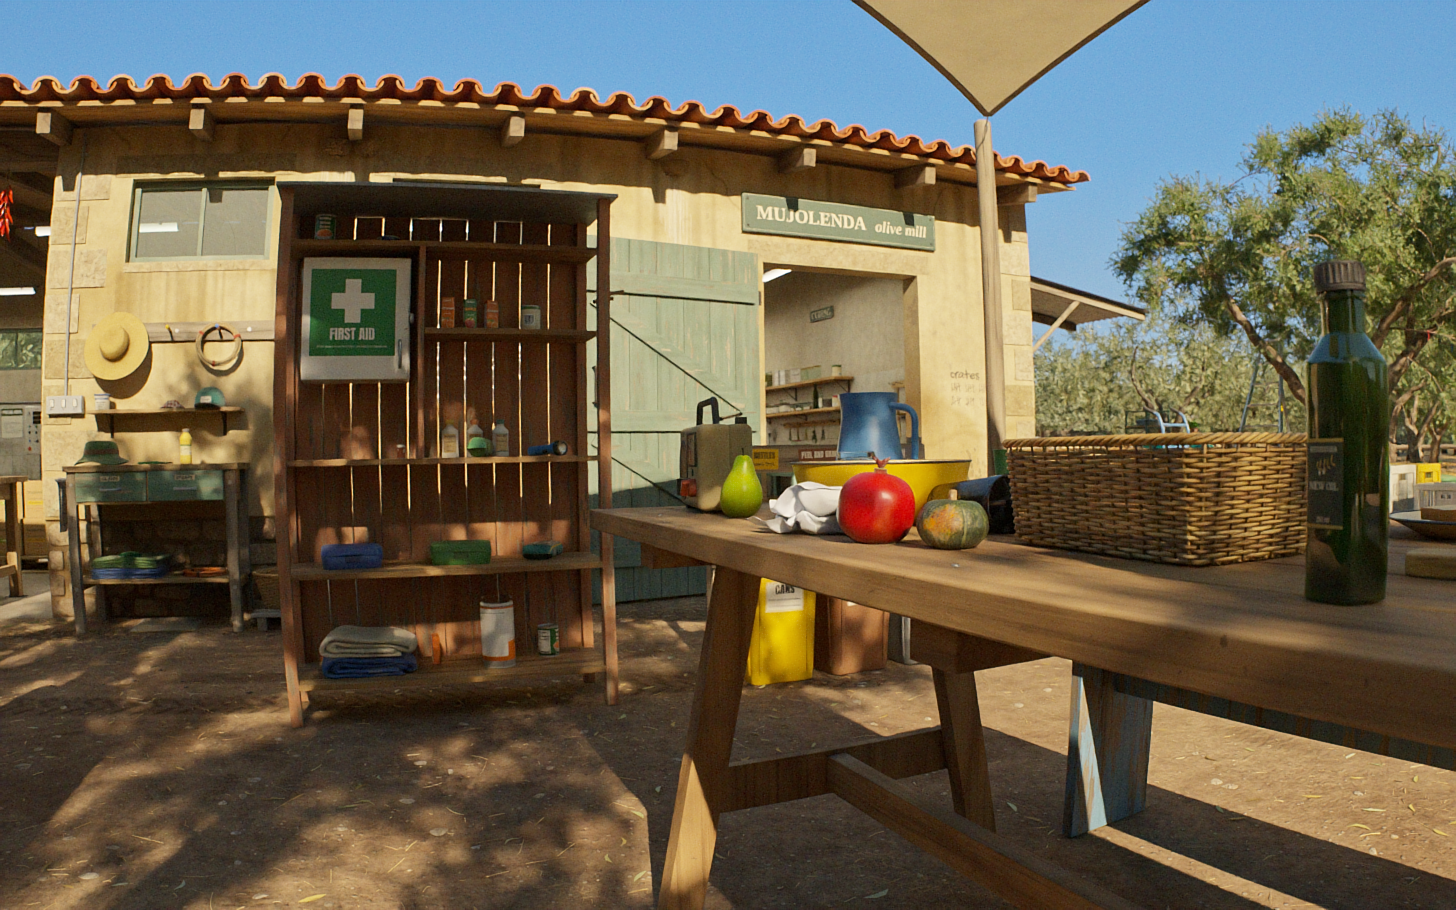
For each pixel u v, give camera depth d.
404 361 2.943
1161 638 0.475
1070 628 0.546
